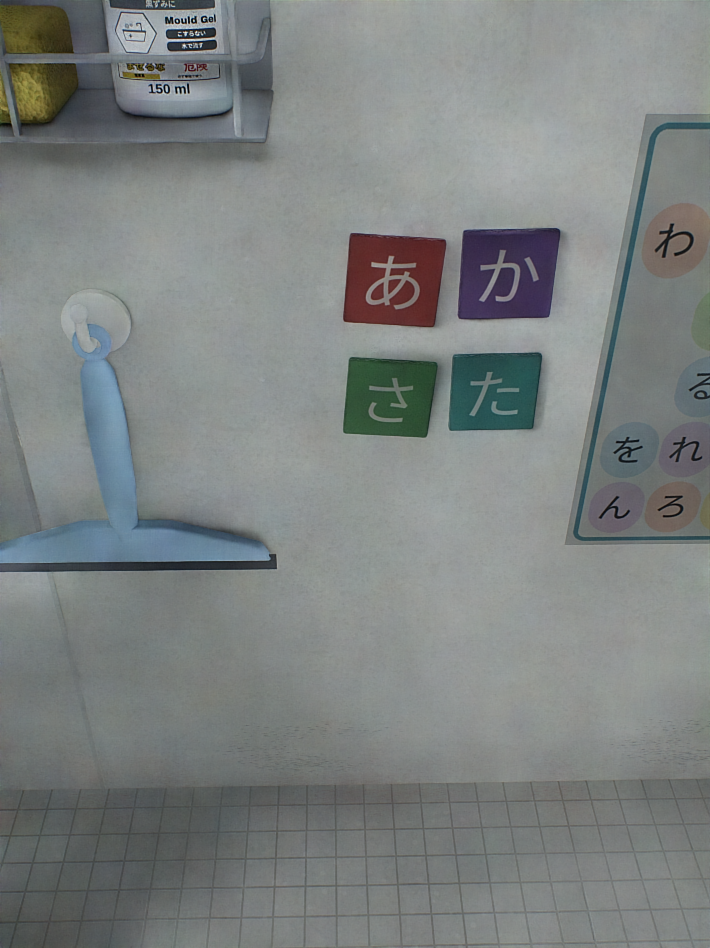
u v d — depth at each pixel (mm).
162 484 635
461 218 529
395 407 596
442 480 640
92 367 552
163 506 647
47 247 533
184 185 514
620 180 519
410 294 549
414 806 824
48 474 628
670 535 673
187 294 553
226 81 433
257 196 519
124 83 428
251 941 728
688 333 576
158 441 614
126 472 597
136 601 700
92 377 553
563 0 464
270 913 746
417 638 731
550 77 485
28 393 590
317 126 497
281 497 645
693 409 609
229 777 831
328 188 517
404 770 831
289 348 576
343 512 654
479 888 764
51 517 650
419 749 814
